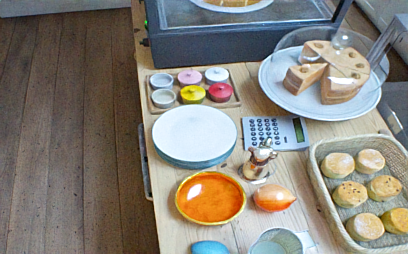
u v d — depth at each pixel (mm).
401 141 1764
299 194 838
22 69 2291
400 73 2355
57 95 2153
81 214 1682
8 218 1660
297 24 987
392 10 2363
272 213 807
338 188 799
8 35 2510
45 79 2236
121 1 2687
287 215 804
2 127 1992
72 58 2364
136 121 2041
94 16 2666
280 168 882
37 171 1821
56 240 1598
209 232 775
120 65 2328
